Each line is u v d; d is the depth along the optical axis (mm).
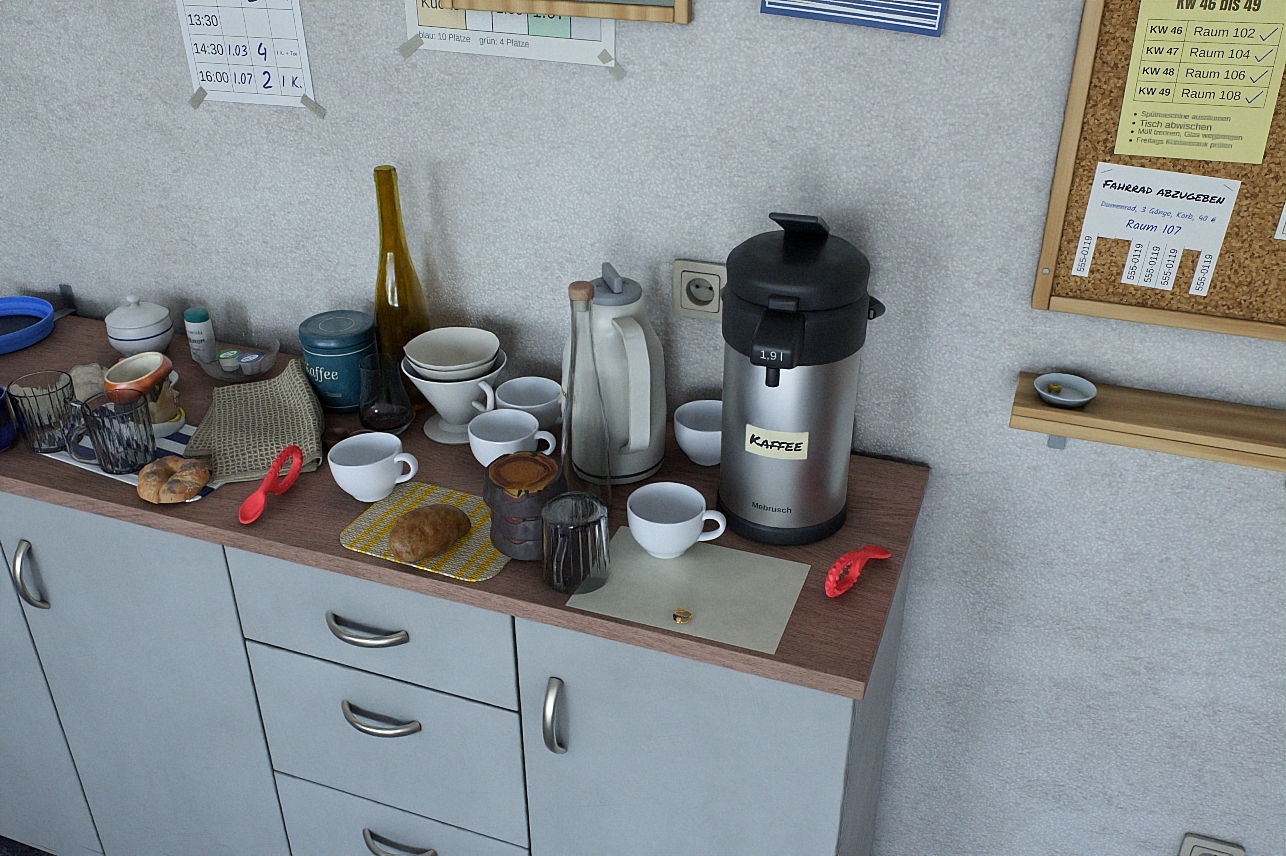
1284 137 1200
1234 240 1264
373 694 1442
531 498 1284
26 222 1926
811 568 1317
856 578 1284
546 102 1490
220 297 1849
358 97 1587
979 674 1664
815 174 1408
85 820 1852
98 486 1475
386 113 1583
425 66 1528
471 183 1586
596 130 1484
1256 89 1188
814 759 1228
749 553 1343
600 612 1246
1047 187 1318
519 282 1633
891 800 1838
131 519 1441
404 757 1479
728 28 1363
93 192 1842
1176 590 1493
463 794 1471
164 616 1522
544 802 1421
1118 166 1271
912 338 1462
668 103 1432
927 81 1311
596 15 1397
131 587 1519
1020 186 1328
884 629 1359
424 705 1417
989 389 1457
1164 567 1484
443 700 1400
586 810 1400
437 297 1696
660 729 1290
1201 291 1300
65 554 1537
